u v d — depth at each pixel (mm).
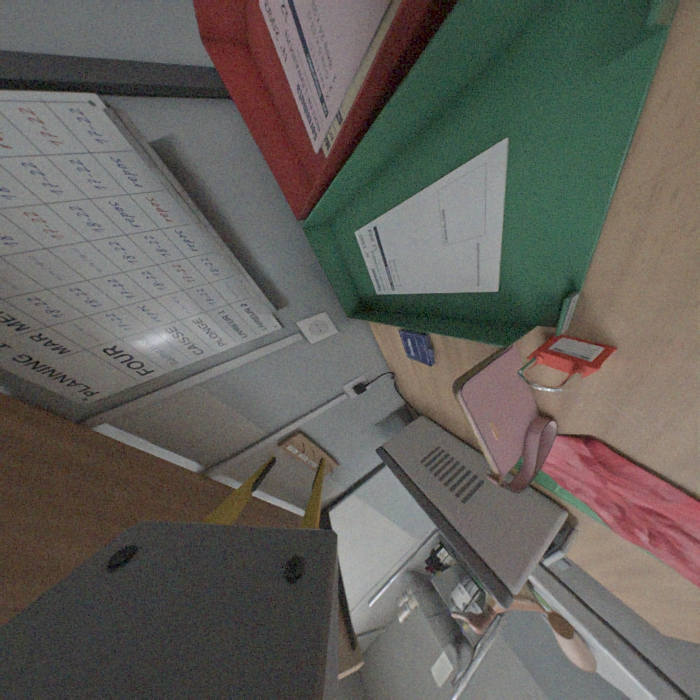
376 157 174
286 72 211
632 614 465
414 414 714
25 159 201
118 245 250
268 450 488
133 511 268
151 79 218
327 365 489
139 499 283
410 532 1244
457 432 504
